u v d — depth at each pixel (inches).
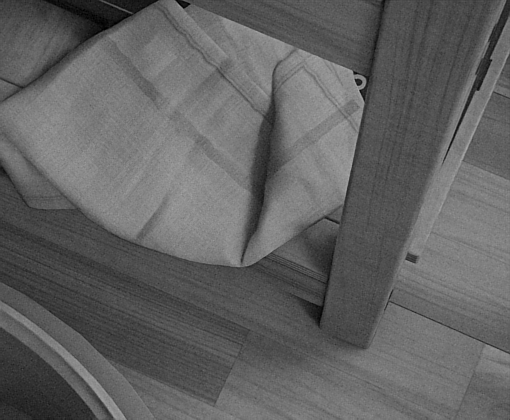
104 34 33.91
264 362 37.92
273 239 33.08
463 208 39.26
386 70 20.86
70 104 34.14
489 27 18.40
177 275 38.69
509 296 38.47
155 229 33.74
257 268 35.63
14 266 38.79
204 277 38.66
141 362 37.93
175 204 33.79
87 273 38.72
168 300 38.46
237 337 38.13
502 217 39.17
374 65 20.92
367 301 33.28
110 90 33.87
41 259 38.85
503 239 38.97
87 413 28.71
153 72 33.49
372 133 23.38
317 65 33.54
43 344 27.82
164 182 33.78
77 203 34.12
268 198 33.16
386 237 28.17
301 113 33.34
